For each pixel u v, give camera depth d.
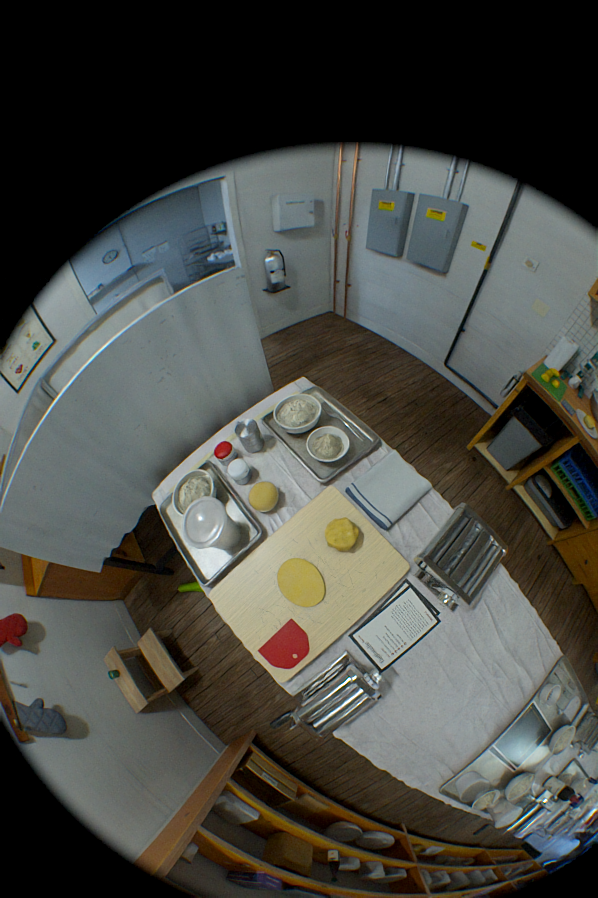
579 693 0.544
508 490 1.743
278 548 0.608
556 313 0.698
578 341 0.727
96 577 0.982
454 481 1.723
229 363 0.623
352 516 0.637
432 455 1.763
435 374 2.001
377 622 0.601
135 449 0.602
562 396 0.890
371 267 1.361
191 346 0.468
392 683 0.567
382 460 0.676
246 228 0.669
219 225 0.995
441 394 1.933
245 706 1.289
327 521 0.630
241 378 0.722
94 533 0.625
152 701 0.979
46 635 0.464
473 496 1.706
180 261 1.661
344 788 1.152
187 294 0.311
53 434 0.258
